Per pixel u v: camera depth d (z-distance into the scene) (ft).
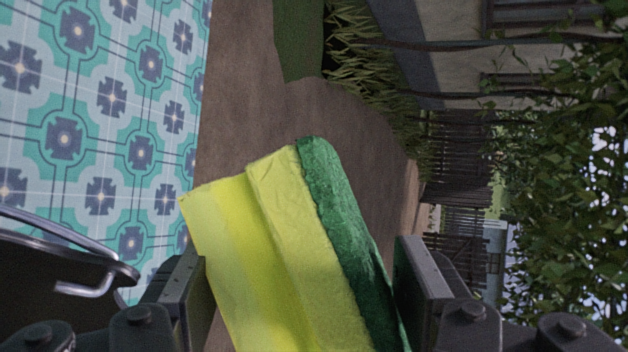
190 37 2.146
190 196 0.407
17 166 1.381
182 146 2.152
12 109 1.353
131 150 1.838
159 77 1.963
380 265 0.455
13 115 1.357
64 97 1.522
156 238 2.022
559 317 0.307
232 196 0.420
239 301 0.400
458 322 0.303
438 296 0.339
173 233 2.134
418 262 0.389
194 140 2.238
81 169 1.610
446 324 0.301
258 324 0.400
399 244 0.432
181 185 2.166
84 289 0.692
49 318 0.904
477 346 0.280
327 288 0.383
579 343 0.280
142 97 1.874
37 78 1.422
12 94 1.349
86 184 1.636
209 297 0.417
